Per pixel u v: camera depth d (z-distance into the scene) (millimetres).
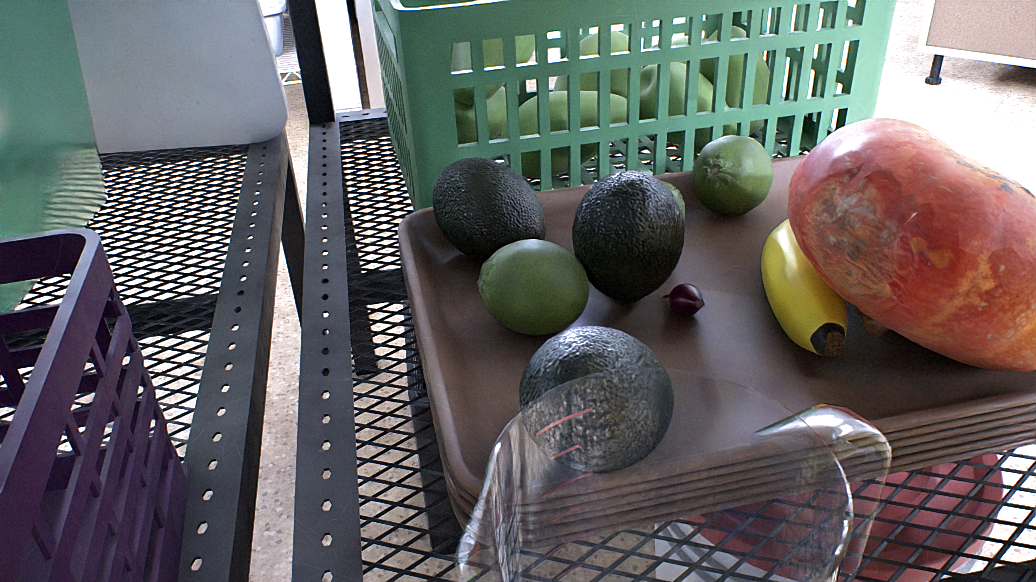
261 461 1060
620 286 518
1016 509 930
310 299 650
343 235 743
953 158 422
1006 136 1854
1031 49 1964
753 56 702
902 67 2317
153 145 947
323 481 476
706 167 628
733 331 525
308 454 496
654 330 531
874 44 723
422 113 661
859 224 425
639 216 487
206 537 444
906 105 2055
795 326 486
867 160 430
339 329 612
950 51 2072
